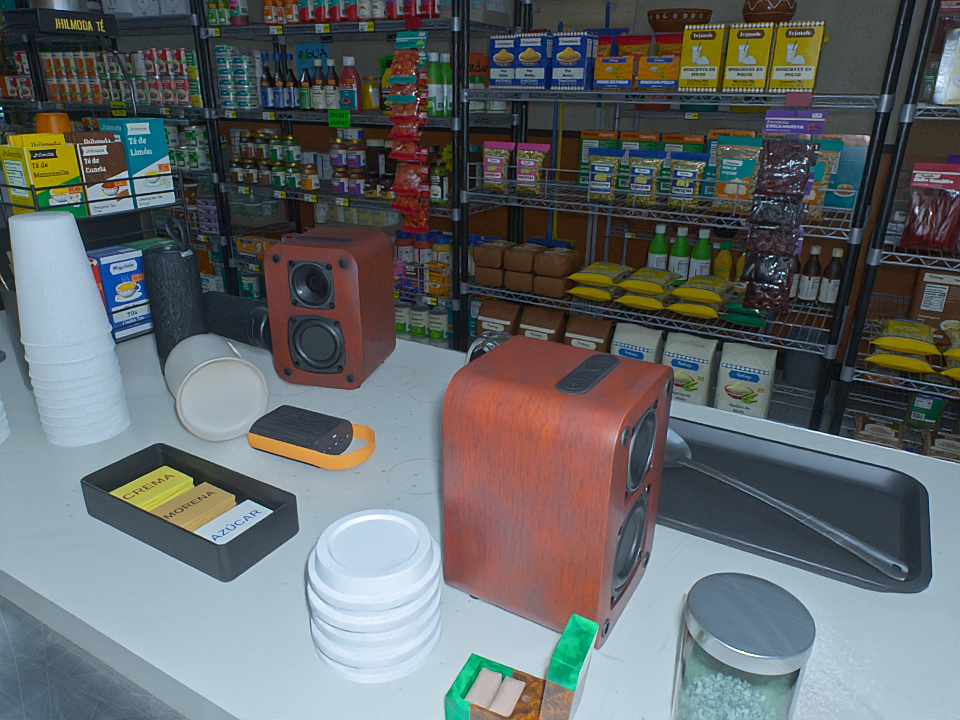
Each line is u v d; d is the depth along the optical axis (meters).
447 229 4.770
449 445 0.504
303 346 0.934
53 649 0.546
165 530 0.596
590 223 4.076
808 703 0.472
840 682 0.489
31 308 0.737
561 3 3.880
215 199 3.008
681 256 2.387
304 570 0.594
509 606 0.525
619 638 0.525
